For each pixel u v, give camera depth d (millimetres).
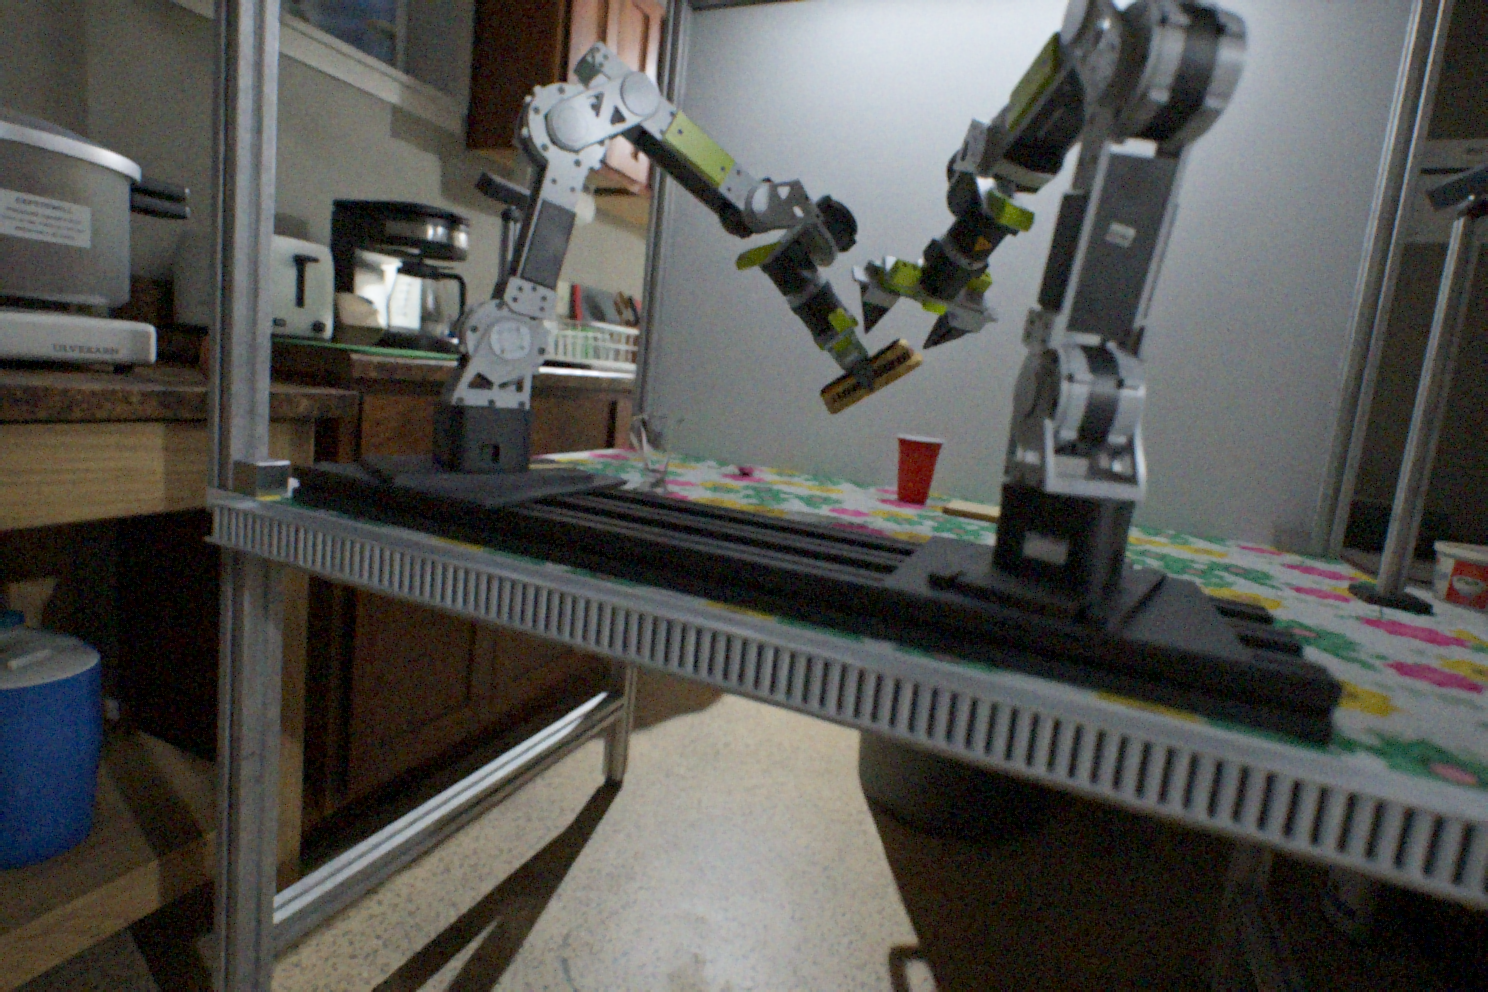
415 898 1254
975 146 736
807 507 1074
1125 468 1247
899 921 1322
